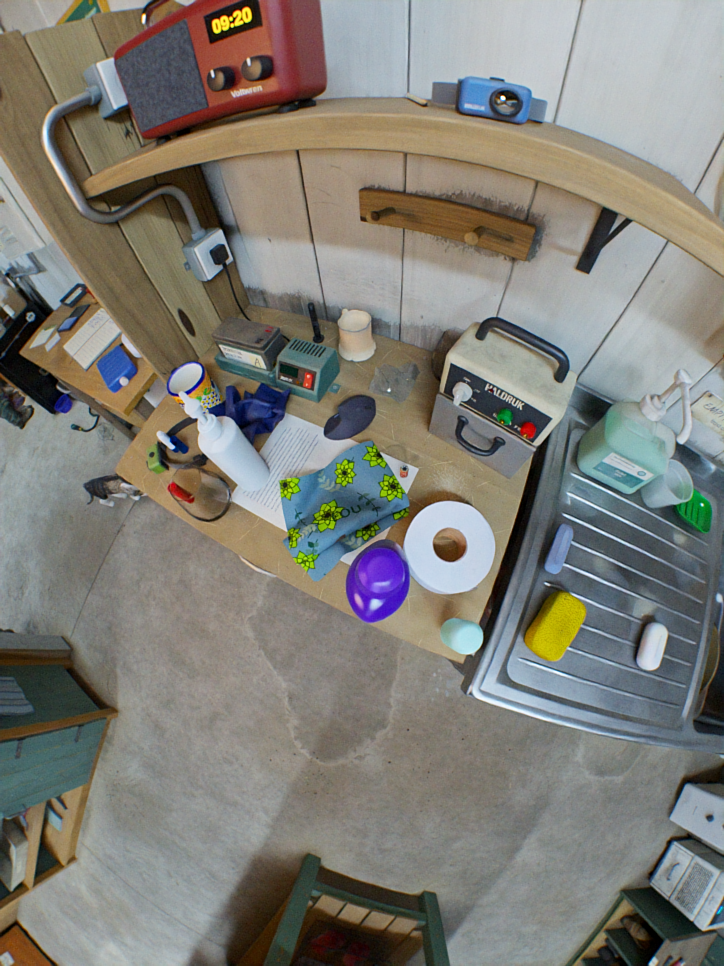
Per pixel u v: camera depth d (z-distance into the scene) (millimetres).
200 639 1255
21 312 1177
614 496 540
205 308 643
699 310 303
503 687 424
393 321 660
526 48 127
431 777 1030
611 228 289
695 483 539
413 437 606
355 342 619
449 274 497
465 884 777
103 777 924
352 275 583
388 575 234
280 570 518
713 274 245
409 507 555
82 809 787
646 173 130
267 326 584
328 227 492
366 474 544
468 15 108
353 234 491
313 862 817
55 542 1416
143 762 998
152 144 254
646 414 389
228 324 595
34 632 1198
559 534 488
